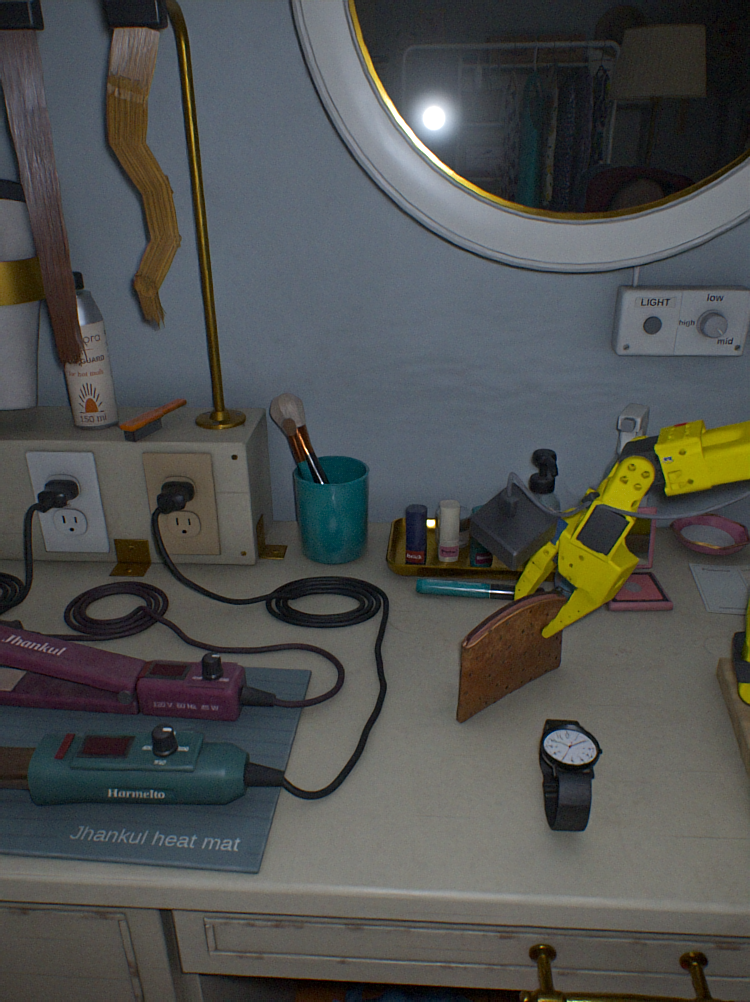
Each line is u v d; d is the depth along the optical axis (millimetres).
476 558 807
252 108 763
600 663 672
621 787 545
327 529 806
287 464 924
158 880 482
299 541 877
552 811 522
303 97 757
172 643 705
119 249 829
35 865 492
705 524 882
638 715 612
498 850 499
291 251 819
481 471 912
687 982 511
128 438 775
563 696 633
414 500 934
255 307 846
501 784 549
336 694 638
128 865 492
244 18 731
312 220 805
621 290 797
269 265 827
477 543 800
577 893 470
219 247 822
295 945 519
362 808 531
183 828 512
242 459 777
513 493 504
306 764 568
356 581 790
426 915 478
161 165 791
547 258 691
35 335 788
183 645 702
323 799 538
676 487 507
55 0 734
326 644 701
